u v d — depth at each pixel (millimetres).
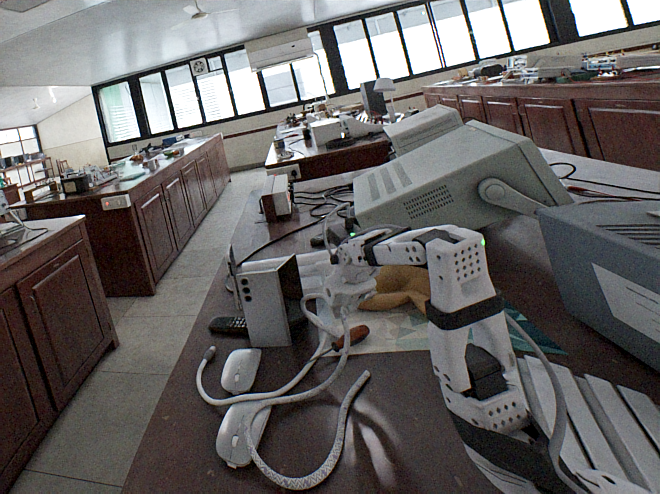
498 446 273
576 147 2493
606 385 384
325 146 2578
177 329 2203
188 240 3915
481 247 288
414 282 632
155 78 9683
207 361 623
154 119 10716
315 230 1133
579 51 5324
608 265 426
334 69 6582
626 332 436
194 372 599
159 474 415
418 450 380
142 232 2830
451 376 285
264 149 7051
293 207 1427
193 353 657
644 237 408
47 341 1589
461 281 284
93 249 2896
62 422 1539
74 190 3139
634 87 2048
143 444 462
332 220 1175
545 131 2749
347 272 451
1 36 4983
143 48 6563
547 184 628
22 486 1275
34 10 4362
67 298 1817
